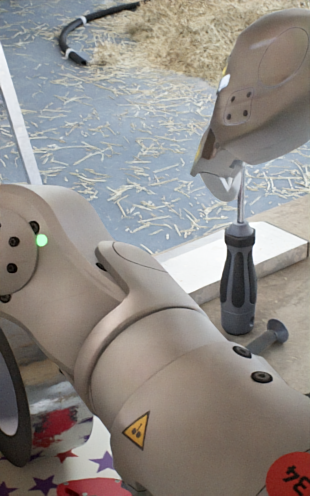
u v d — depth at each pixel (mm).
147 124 3884
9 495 783
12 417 824
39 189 465
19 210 456
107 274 441
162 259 1084
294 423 365
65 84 4276
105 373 413
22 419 762
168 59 4513
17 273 452
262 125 594
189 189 3374
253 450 360
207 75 4321
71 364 442
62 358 443
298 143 603
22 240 451
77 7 5339
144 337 411
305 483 346
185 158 3598
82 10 5288
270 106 589
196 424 374
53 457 821
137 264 444
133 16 4868
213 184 689
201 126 3850
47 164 3562
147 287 431
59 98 4140
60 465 813
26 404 746
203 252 1085
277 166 3519
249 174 3475
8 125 3876
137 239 3069
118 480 769
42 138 3770
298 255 1102
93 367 422
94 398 421
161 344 406
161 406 384
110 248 451
